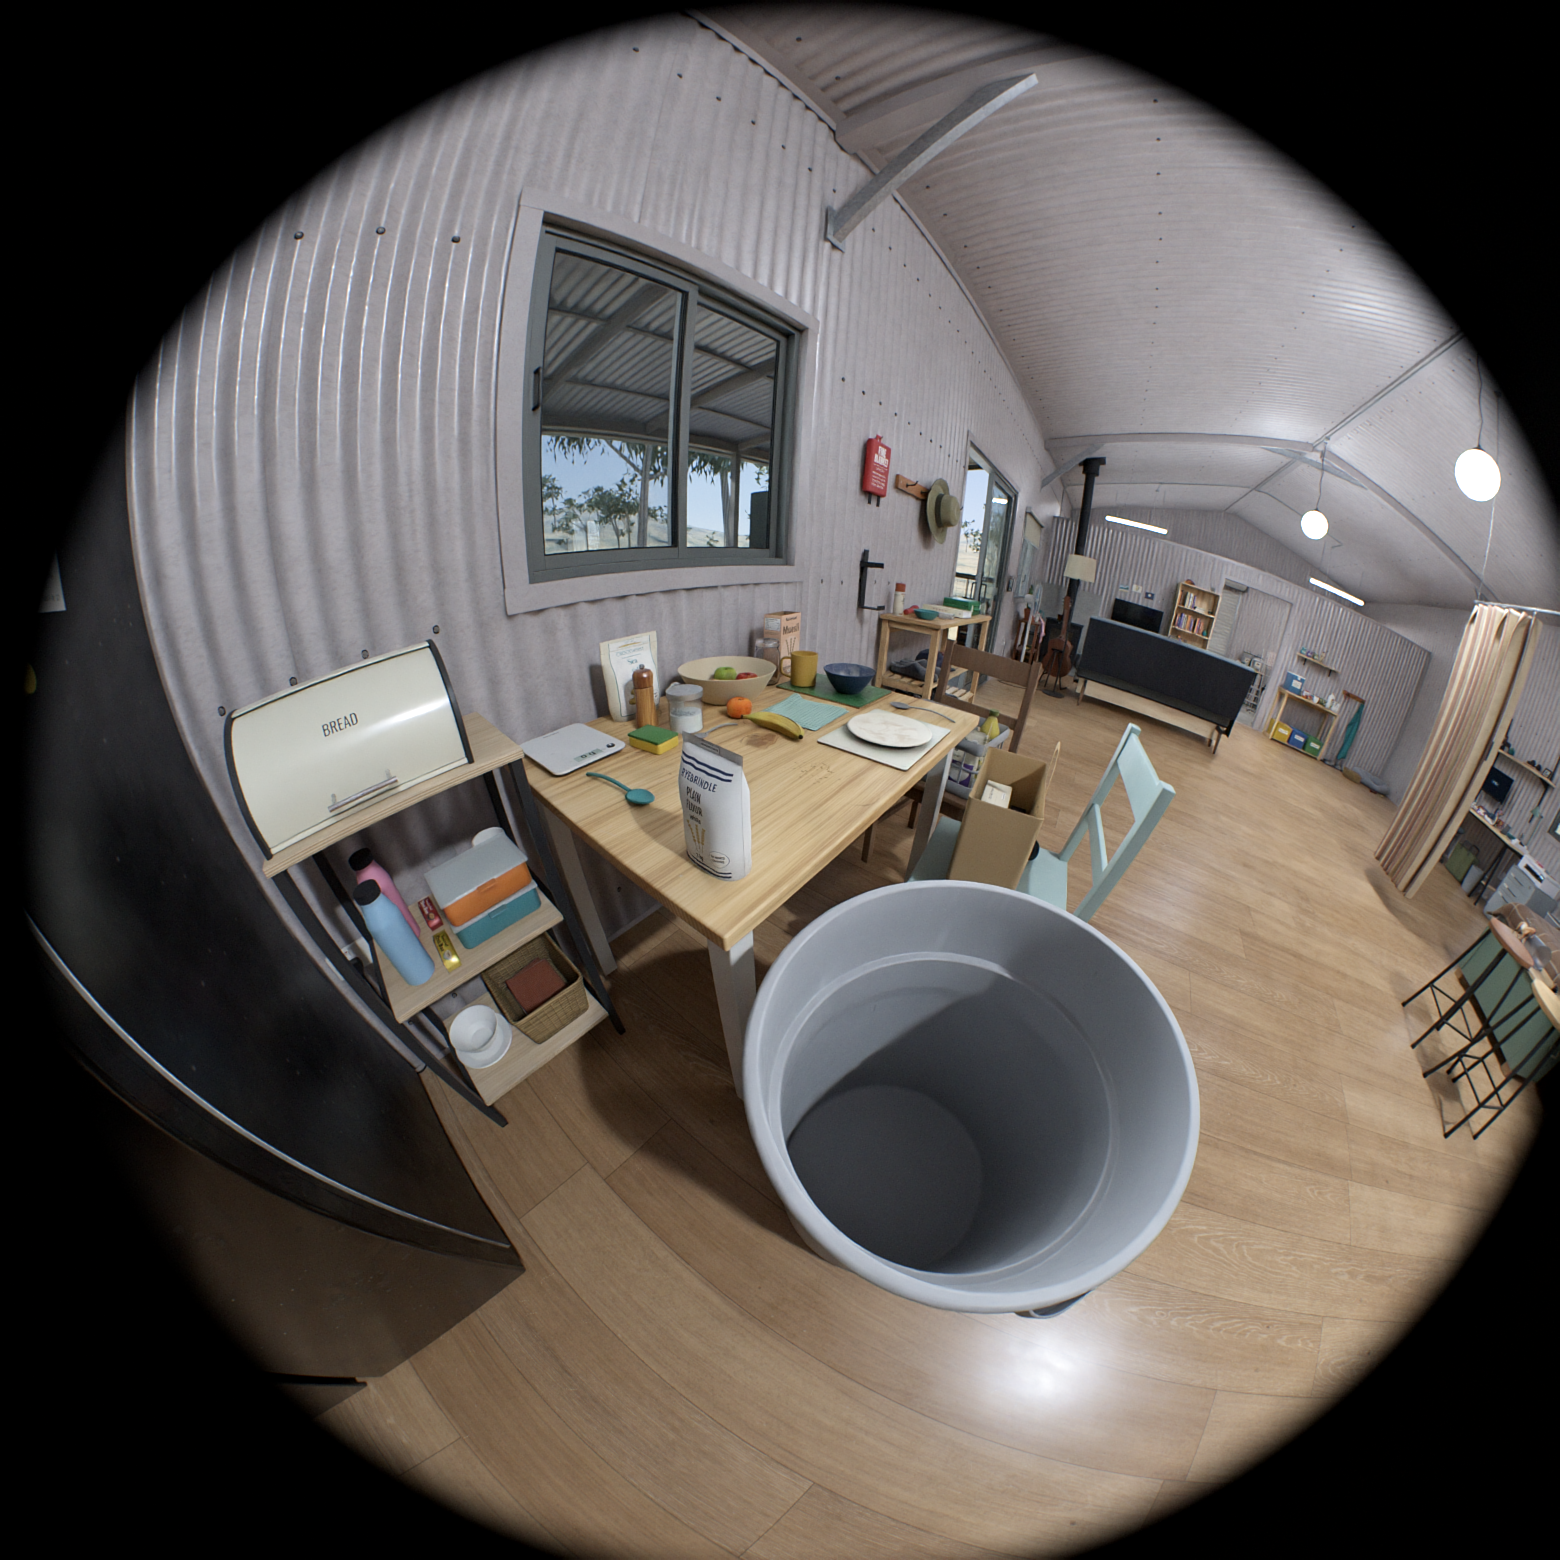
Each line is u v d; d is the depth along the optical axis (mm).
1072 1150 481
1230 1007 1074
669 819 660
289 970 404
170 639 195
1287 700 4319
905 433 1662
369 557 465
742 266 697
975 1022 747
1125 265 972
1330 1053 788
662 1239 610
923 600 2452
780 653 1332
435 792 503
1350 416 1197
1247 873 1755
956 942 686
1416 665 2564
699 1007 1153
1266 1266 346
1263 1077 813
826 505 1462
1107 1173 361
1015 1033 686
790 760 859
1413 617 2629
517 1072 778
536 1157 704
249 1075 184
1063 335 1834
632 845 598
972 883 636
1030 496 4010
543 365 557
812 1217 259
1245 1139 668
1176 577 4818
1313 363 947
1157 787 622
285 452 252
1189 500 5406
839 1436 272
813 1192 731
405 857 712
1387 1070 616
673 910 523
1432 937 1063
